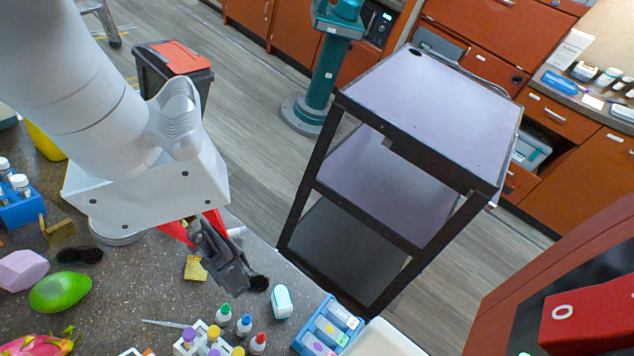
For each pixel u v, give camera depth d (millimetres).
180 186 347
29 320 647
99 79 257
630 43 2425
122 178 315
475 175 1073
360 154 1623
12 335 631
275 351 724
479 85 1545
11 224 731
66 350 610
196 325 654
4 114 862
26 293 672
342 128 2906
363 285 1733
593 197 2372
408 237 1364
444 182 1193
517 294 180
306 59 3126
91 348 639
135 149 297
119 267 746
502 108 1455
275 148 2510
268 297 796
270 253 872
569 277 136
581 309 106
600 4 2409
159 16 3258
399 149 1217
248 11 3236
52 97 241
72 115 254
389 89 1285
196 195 363
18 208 718
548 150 2443
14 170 829
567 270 153
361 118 1174
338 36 2277
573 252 159
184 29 3230
